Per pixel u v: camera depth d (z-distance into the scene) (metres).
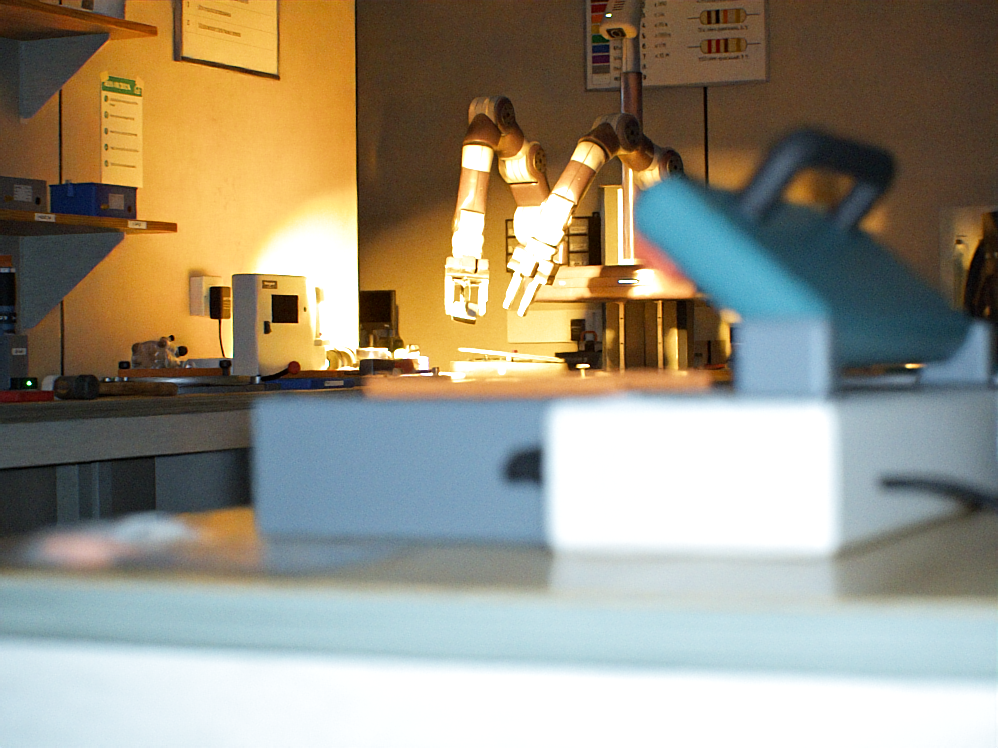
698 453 0.917
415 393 1.082
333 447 1.024
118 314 4.605
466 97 7.515
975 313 2.686
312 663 0.830
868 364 1.022
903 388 1.144
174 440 3.495
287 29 5.249
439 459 1.005
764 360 0.909
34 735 0.877
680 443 0.920
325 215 5.417
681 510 0.920
